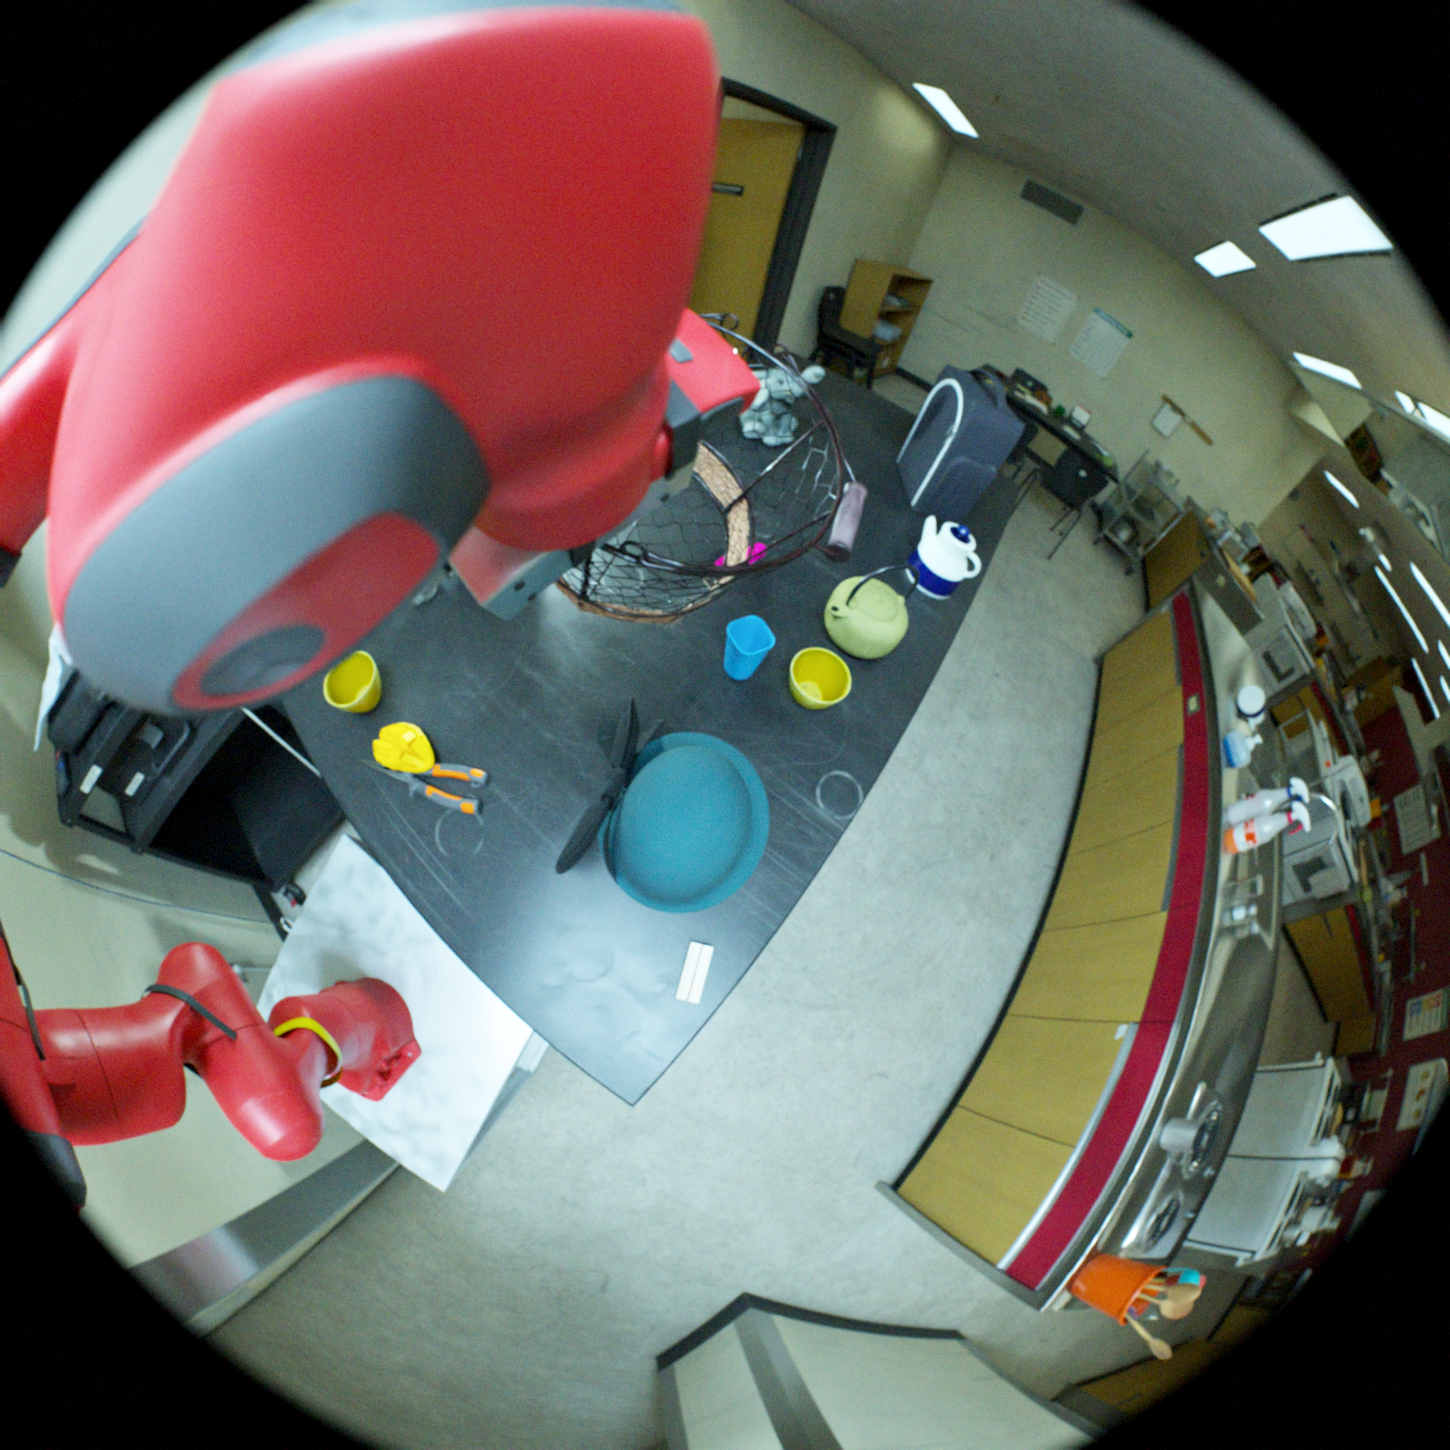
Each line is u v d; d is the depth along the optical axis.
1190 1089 0.473
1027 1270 0.353
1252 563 4.176
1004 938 1.517
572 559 0.225
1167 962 0.787
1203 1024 0.558
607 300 0.055
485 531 0.152
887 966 1.421
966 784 1.804
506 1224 0.769
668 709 0.729
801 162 1.393
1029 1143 0.731
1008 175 1.599
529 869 0.583
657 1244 0.830
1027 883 1.640
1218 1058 0.507
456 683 0.683
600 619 0.783
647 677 0.748
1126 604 2.845
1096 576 2.892
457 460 0.069
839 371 3.226
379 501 0.055
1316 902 1.386
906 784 1.755
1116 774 1.594
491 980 0.504
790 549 0.943
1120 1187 0.378
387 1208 0.662
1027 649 2.267
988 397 0.851
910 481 1.116
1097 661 2.344
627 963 0.552
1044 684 2.174
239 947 0.736
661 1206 0.917
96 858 0.338
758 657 0.708
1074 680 2.251
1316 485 2.491
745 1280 0.772
